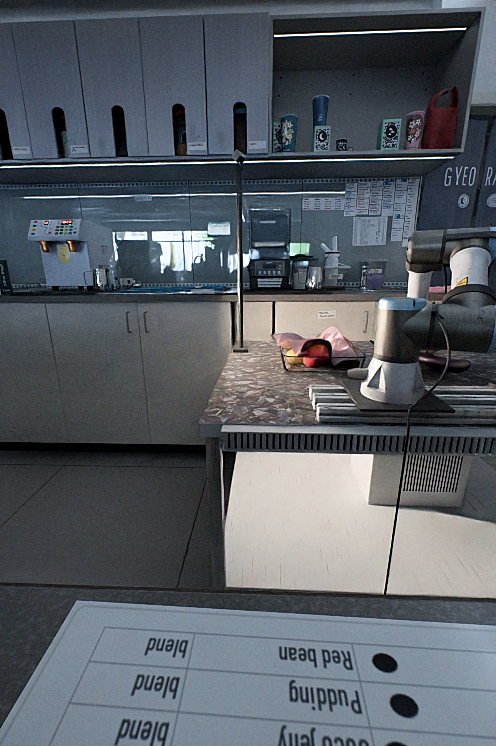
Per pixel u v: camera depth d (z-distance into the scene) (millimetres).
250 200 2296
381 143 1820
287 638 81
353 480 1287
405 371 665
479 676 73
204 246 2394
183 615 87
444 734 64
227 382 931
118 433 1821
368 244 2342
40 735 64
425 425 659
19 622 87
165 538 1309
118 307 1624
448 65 1897
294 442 647
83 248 1787
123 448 1937
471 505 1144
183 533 1333
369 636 82
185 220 2350
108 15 2166
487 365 1083
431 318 625
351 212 2289
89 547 1268
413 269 800
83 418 1804
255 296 1557
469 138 2182
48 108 1798
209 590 97
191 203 2317
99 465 1815
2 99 1795
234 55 1698
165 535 1324
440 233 746
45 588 96
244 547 975
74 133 1827
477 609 89
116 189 2311
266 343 1451
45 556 1229
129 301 1588
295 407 753
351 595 95
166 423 1792
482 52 2021
